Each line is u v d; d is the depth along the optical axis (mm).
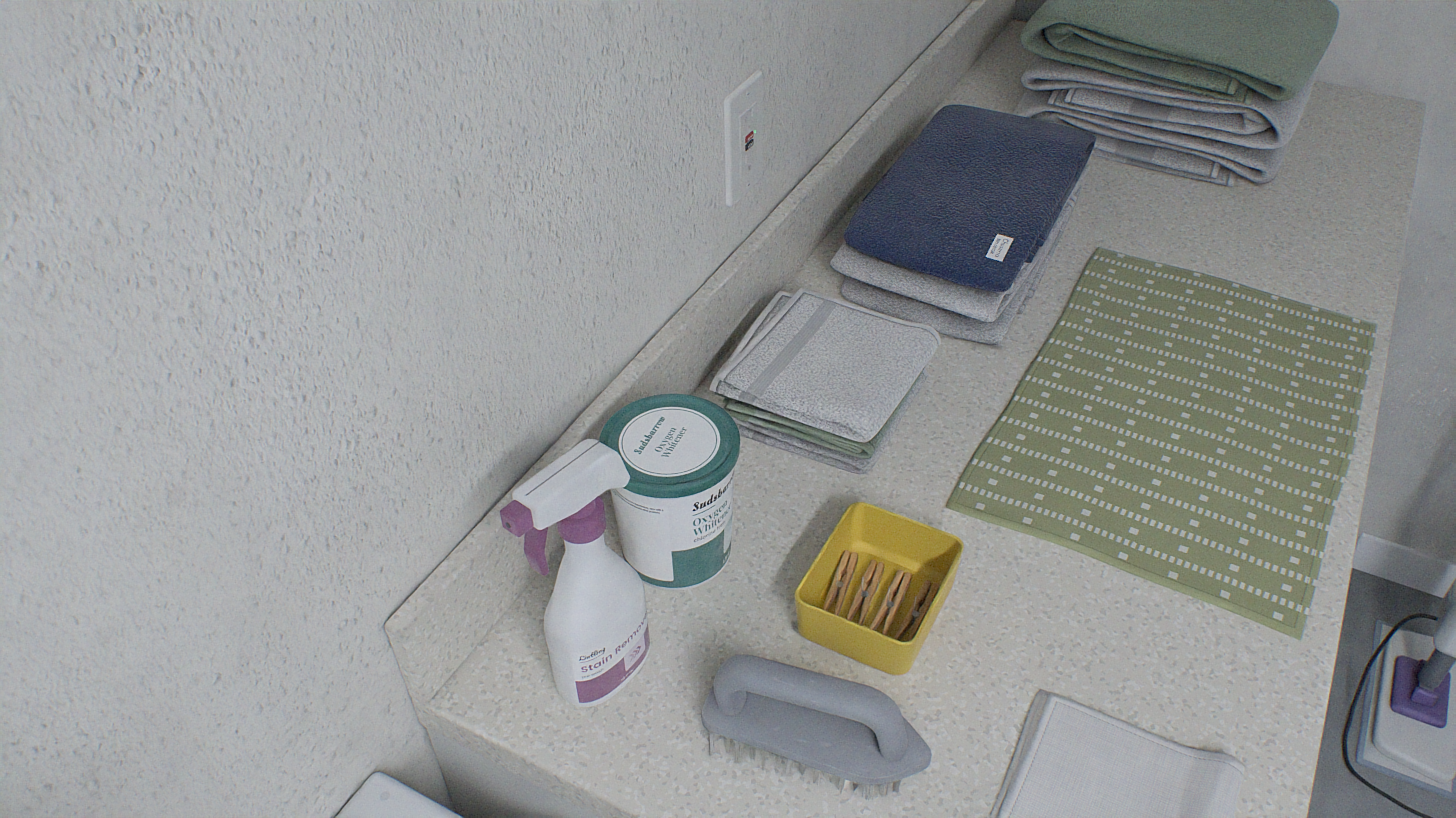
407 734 889
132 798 645
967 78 1627
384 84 651
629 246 964
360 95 637
